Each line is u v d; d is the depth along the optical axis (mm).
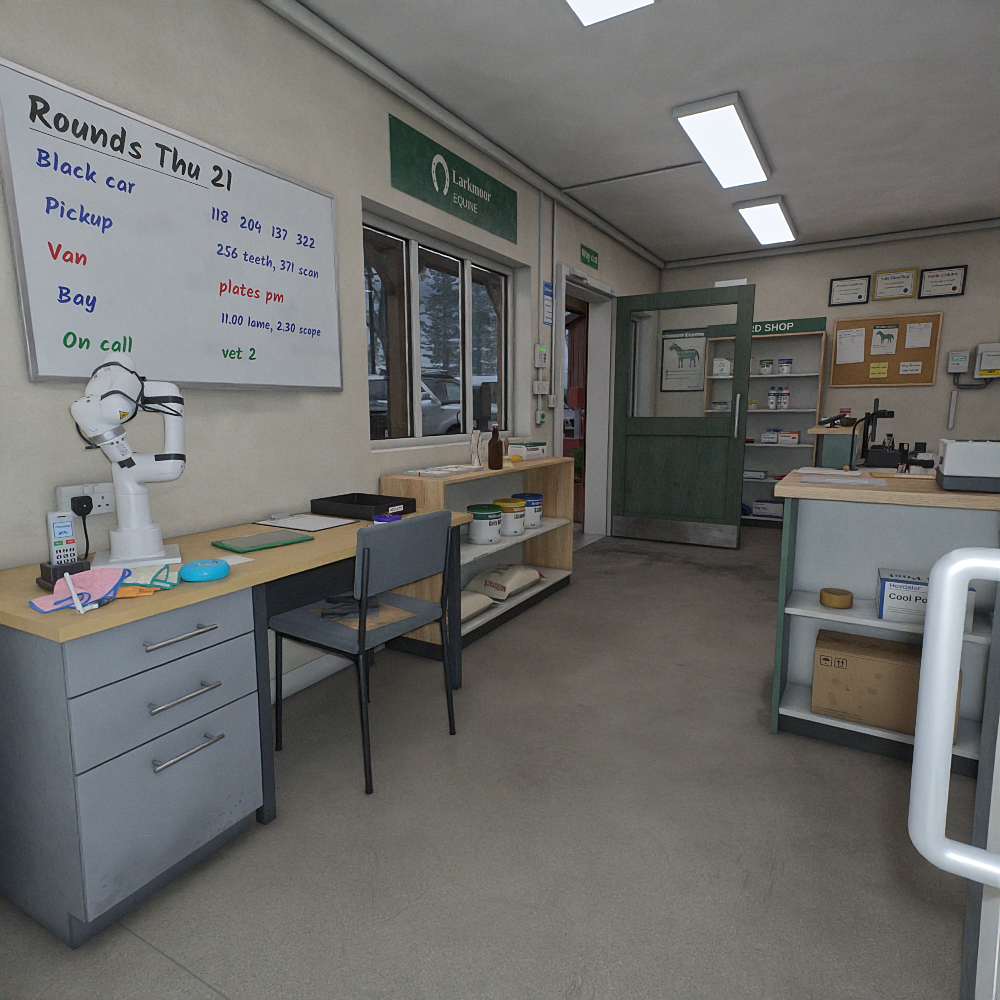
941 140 3597
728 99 3000
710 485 5165
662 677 2733
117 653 1363
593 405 5561
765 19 2447
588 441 5628
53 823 1387
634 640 3158
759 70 2804
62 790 1349
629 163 3820
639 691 2599
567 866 1626
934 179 4208
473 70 2773
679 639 3173
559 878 1586
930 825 384
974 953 1013
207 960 1372
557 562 4151
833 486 2091
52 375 1744
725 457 5081
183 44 2019
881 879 1600
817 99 3078
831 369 5834
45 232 1714
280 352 2393
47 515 1501
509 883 1570
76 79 1771
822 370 5668
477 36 2527
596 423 5568
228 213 2170
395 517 2276
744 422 4969
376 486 2937
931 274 5402
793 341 5960
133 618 1365
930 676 374
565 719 2369
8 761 1460
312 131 2474
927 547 2190
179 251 2030
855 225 5223
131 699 1397
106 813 1373
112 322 1870
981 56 2759
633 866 1628
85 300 1806
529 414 4233
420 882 1575
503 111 3147
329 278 2580
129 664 1387
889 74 2873
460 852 1676
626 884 1569
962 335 5354
